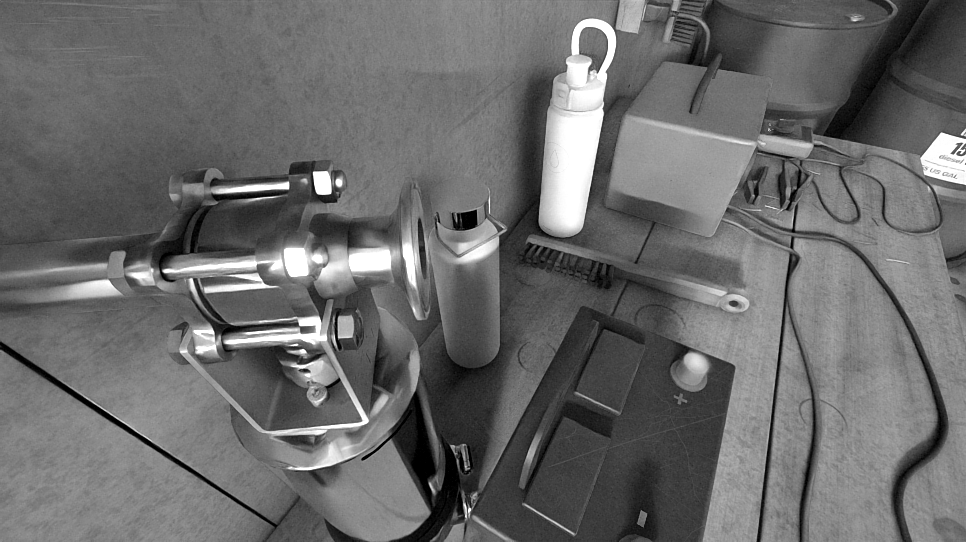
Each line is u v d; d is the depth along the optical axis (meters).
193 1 0.201
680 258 0.635
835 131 1.976
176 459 0.297
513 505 0.265
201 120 0.222
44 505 0.220
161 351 0.247
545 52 0.572
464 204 0.354
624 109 0.981
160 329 0.242
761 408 0.468
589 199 0.745
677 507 0.261
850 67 1.427
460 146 0.463
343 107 0.302
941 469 0.417
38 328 0.192
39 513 0.219
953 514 0.390
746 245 0.650
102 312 0.213
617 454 0.284
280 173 0.276
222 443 0.312
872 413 0.459
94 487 0.240
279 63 0.249
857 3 1.518
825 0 1.553
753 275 0.606
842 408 0.464
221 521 0.339
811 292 0.581
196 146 0.225
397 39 0.325
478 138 0.492
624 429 0.296
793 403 0.470
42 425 0.207
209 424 0.296
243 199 0.140
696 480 0.271
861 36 1.347
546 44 0.566
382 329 0.219
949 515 0.389
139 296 0.137
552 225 0.660
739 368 0.503
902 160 0.799
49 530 0.226
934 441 0.436
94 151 0.188
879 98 1.509
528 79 0.555
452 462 0.327
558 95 0.521
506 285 0.609
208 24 0.210
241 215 0.130
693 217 0.651
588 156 0.572
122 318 0.222
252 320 0.138
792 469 0.422
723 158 0.573
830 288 0.585
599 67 0.814
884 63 1.742
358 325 0.146
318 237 0.134
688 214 0.652
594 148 0.570
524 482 0.264
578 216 0.647
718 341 0.531
